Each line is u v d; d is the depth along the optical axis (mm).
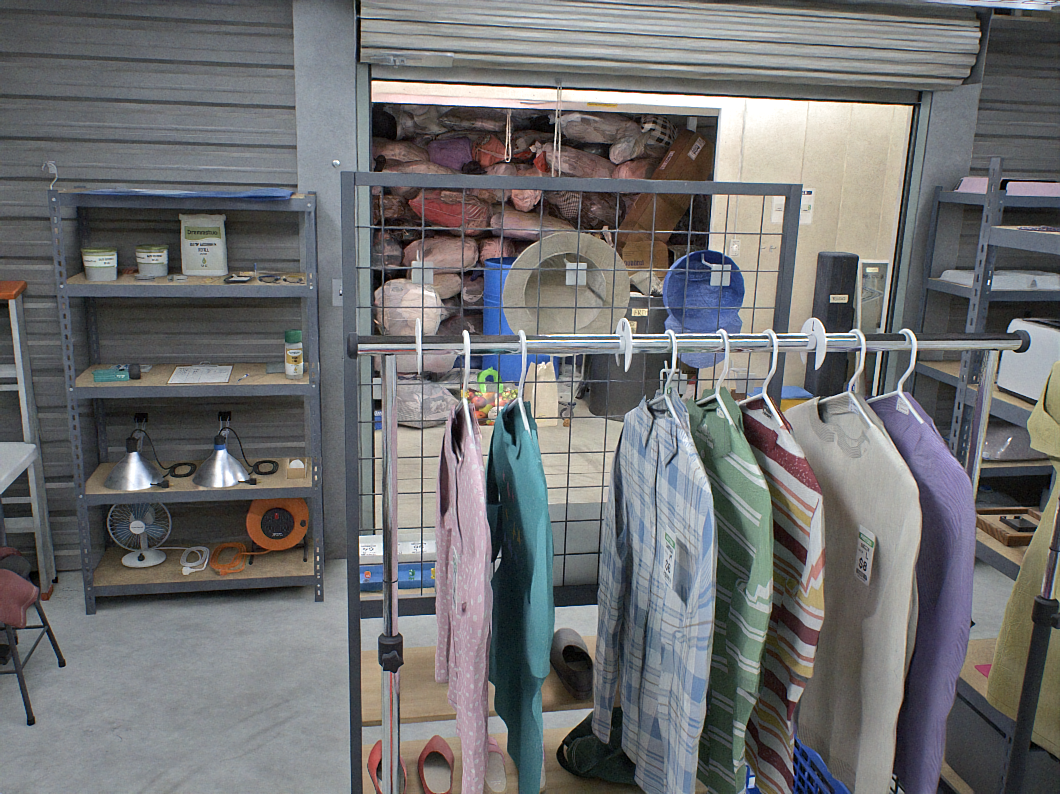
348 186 1714
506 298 1912
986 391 1689
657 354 6582
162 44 3634
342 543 4276
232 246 3865
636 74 3836
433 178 1742
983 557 2458
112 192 3417
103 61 3628
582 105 5900
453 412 1617
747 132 6090
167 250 3671
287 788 2744
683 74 3862
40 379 3866
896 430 1703
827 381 6377
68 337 3444
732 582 1562
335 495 4213
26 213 3693
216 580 3779
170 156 3740
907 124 4362
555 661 2219
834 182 6287
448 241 7144
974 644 2737
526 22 3566
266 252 3898
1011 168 4436
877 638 1542
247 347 3979
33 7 3523
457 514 1569
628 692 1786
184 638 3559
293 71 3764
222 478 3724
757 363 6509
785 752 1573
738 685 1474
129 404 3949
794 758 2730
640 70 3823
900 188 4425
